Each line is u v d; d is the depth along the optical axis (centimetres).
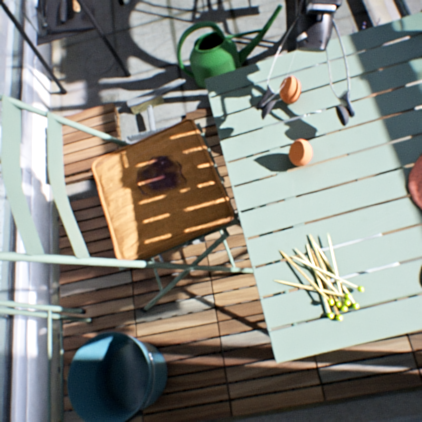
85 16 167.0
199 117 169.2
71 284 153.1
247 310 137.2
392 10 172.4
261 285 68.3
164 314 142.2
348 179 72.1
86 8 153.9
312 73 81.7
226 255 145.6
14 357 131.0
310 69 82.1
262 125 79.5
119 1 203.1
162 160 105.4
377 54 80.3
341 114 72.3
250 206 73.9
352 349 126.8
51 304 154.1
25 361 133.9
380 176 71.2
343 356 126.6
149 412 133.1
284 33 179.0
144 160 106.5
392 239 66.9
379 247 66.9
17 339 133.0
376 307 63.7
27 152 162.6
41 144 174.9
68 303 150.6
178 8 197.0
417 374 121.0
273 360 130.0
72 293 151.7
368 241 67.6
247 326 135.4
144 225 99.9
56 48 203.3
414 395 121.1
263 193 74.3
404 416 114.1
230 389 129.4
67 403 137.7
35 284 148.4
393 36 81.1
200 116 169.3
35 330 142.5
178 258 148.7
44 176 171.5
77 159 165.3
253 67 85.0
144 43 193.1
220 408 128.0
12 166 82.5
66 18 168.7
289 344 64.2
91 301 149.2
